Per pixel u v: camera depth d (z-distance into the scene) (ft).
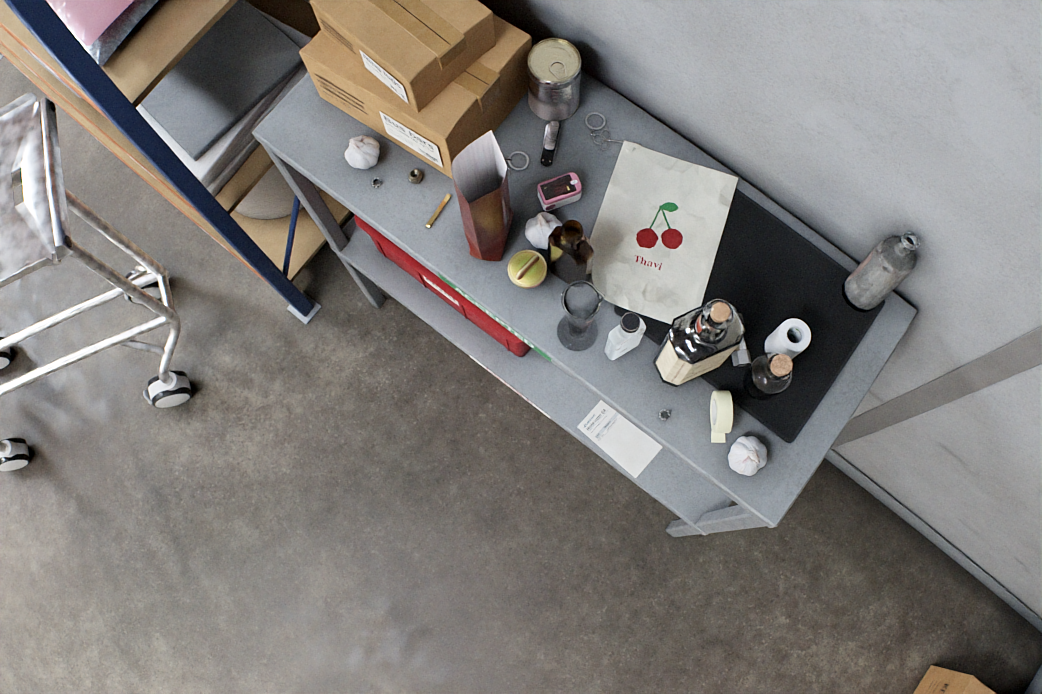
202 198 4.594
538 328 3.774
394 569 6.516
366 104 3.687
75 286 7.042
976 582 6.401
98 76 3.256
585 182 3.914
